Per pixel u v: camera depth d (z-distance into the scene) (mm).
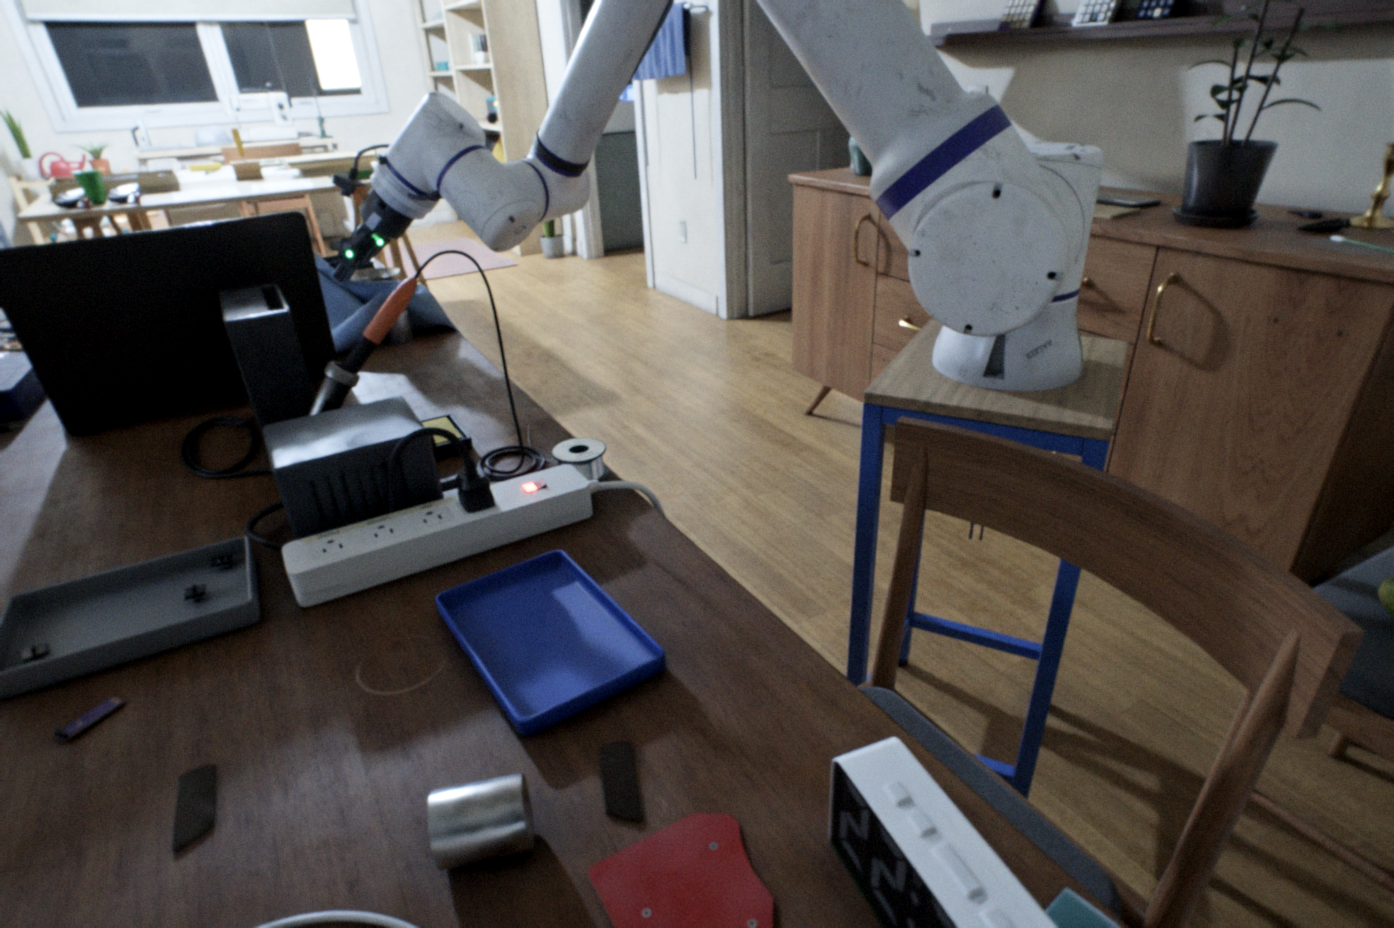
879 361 2302
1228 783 628
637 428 2740
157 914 399
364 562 635
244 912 398
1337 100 1575
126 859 428
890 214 859
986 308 824
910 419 866
